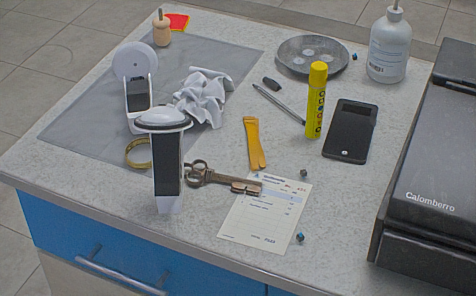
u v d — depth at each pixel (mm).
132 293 1099
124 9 3210
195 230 904
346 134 1044
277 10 3187
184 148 1032
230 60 1217
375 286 829
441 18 3152
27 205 1070
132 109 1036
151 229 909
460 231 758
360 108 1094
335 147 1020
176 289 1026
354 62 1215
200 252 888
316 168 997
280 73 1187
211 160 1012
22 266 1995
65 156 1020
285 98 1130
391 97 1133
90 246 1060
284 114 1097
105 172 992
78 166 1002
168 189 891
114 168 999
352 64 1209
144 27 1313
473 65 895
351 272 847
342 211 930
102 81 1170
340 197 951
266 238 892
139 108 1037
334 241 888
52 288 1237
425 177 789
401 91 1146
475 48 929
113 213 929
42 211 1059
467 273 768
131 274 1058
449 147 811
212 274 953
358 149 1016
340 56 1218
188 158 1015
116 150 1029
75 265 1138
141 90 1053
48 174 989
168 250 963
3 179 1005
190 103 1078
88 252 1076
